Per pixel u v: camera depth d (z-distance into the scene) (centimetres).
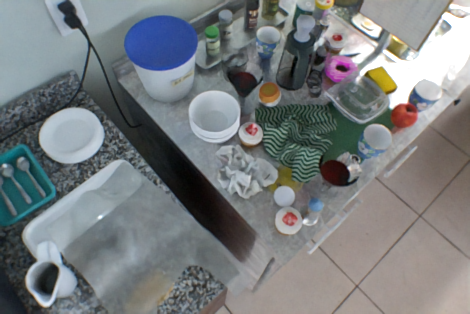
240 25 120.5
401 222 177.7
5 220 79.5
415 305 158.9
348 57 114.9
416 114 97.3
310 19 88.8
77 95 99.2
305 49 93.0
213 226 126.9
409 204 182.6
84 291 74.3
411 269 166.6
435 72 112.9
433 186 188.1
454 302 160.0
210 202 107.7
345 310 157.0
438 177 190.8
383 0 100.7
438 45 118.5
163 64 88.4
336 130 100.6
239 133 95.0
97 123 89.5
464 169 193.7
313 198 82.0
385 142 93.2
